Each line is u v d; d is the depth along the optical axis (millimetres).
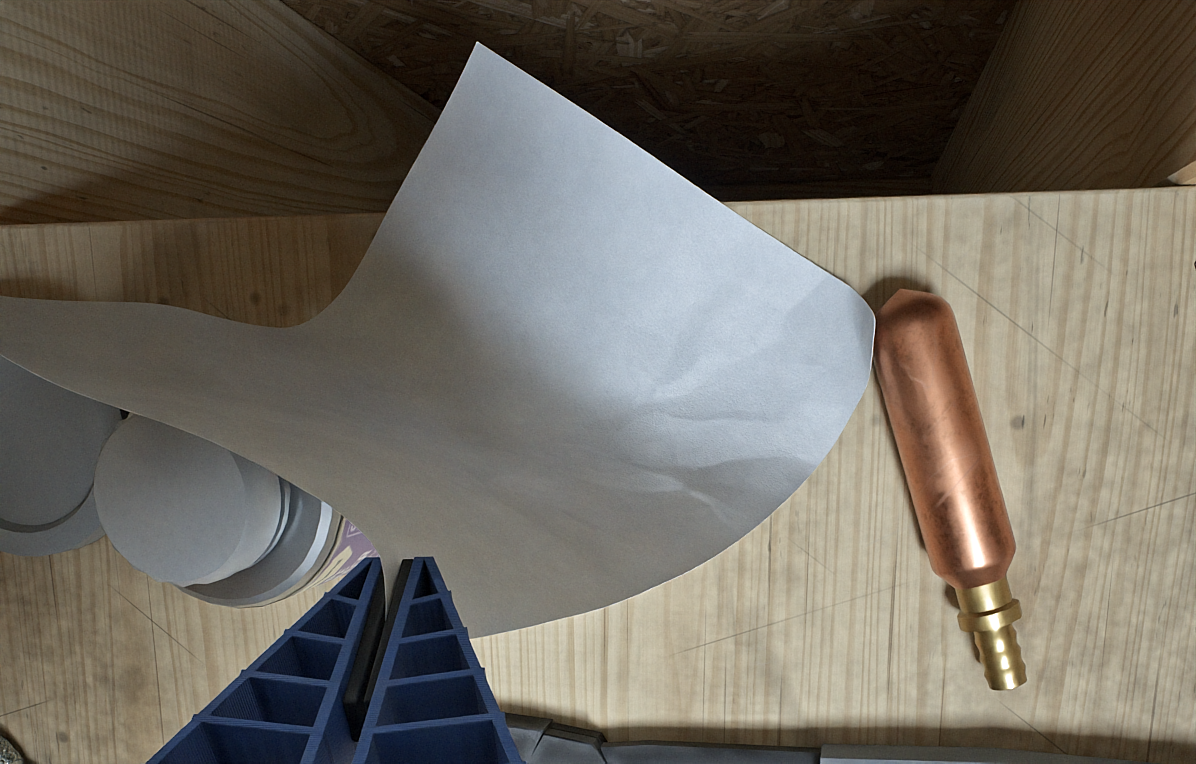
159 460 259
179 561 264
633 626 331
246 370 268
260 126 532
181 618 361
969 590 291
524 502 244
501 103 306
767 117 801
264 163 537
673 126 829
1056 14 441
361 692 148
